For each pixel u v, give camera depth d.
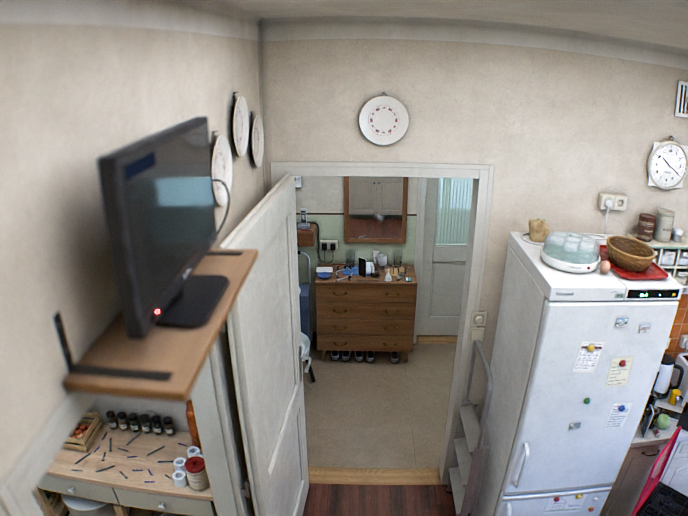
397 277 4.025
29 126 0.598
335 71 2.122
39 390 0.631
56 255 0.688
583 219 2.324
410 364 4.338
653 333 1.795
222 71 1.549
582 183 2.255
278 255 2.100
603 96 2.086
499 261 2.431
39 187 0.636
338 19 2.028
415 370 4.253
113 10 0.797
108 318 0.858
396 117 2.175
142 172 0.707
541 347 1.838
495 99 2.131
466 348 2.628
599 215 2.311
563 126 2.157
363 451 3.355
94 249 0.806
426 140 2.222
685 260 2.211
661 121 2.105
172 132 0.824
